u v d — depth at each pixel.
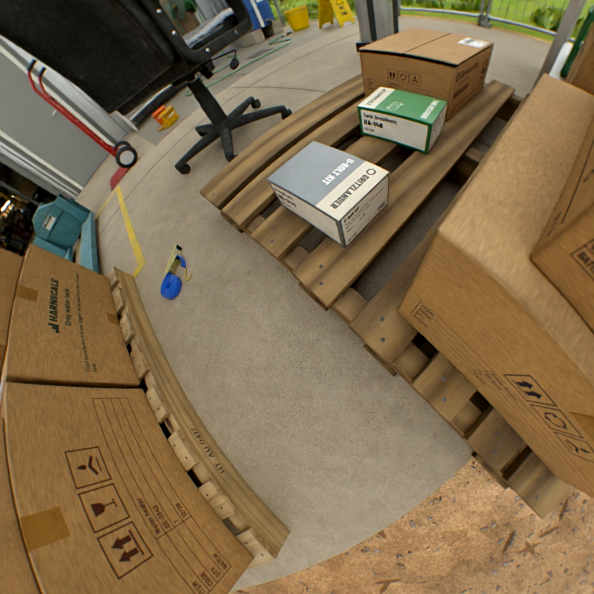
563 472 0.126
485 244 0.110
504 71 0.539
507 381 0.162
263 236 0.471
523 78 0.488
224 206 0.574
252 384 0.544
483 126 0.366
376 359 0.452
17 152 1.204
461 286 0.144
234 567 0.251
